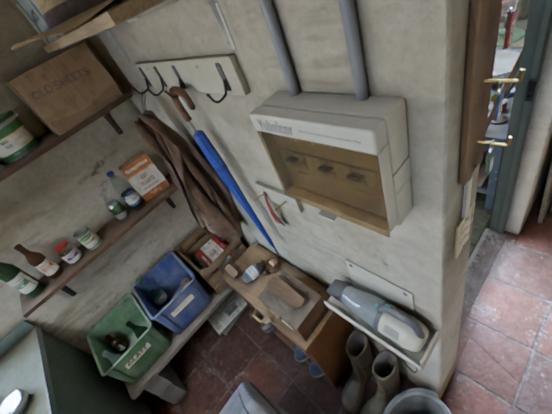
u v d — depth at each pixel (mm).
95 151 1508
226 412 1077
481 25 387
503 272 1737
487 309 1634
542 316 1525
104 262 1699
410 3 368
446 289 790
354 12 411
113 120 1522
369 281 1020
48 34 529
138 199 1593
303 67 564
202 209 1403
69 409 1254
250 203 1360
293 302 1211
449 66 392
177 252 1942
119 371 1535
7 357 1436
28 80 1091
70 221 1521
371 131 427
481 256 1841
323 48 503
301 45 531
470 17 382
